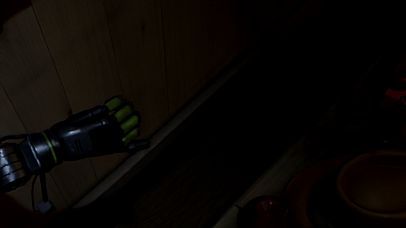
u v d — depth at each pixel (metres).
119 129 0.469
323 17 1.716
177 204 1.558
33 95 0.980
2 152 0.465
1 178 0.469
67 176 1.295
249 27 1.470
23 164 0.477
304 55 1.775
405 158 0.470
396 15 1.692
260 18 1.484
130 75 1.180
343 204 0.480
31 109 1.006
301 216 0.581
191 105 1.510
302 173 0.614
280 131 1.567
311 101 1.594
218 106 1.657
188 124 1.524
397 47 0.471
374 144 0.574
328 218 0.517
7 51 0.850
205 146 1.682
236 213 0.633
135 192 1.637
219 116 1.728
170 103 1.434
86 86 1.084
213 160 1.618
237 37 1.459
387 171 0.478
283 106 1.640
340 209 0.488
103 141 0.475
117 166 1.464
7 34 0.823
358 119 0.591
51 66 0.958
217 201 1.490
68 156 0.493
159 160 1.601
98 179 1.433
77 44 0.966
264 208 0.556
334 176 0.506
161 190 1.634
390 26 1.666
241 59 1.559
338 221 0.500
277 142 1.540
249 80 1.707
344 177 0.500
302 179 0.613
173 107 1.466
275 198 0.548
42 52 0.914
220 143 1.658
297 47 1.827
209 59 1.423
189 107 1.507
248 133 1.629
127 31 1.052
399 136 0.589
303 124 1.540
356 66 1.608
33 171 0.487
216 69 1.504
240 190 1.477
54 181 1.268
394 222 0.437
